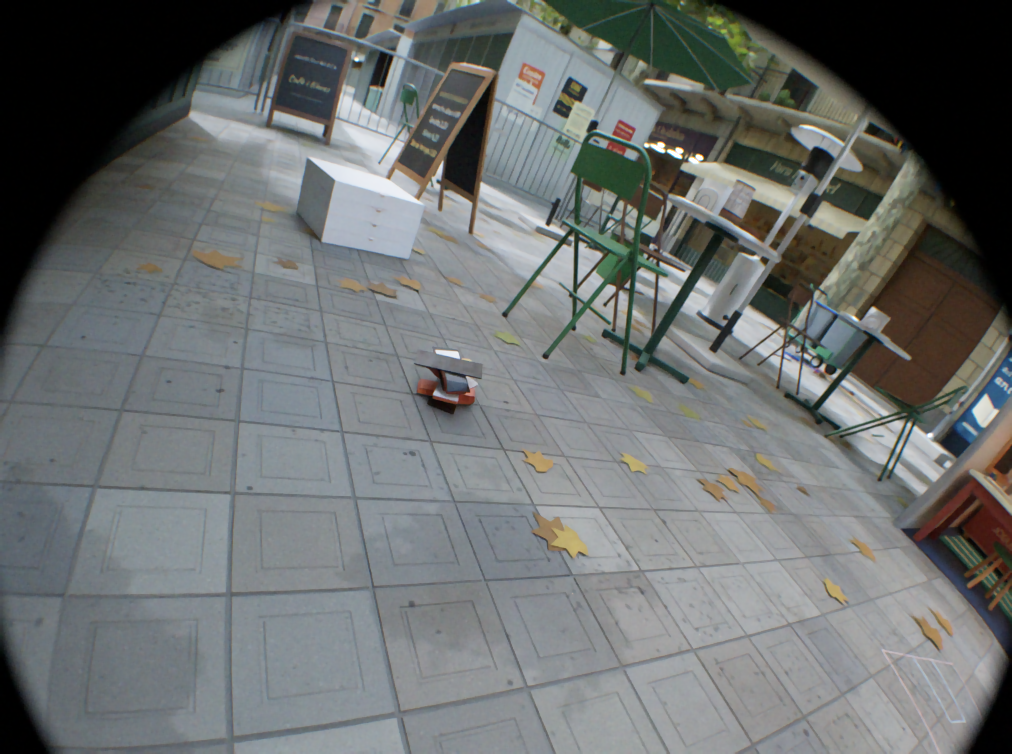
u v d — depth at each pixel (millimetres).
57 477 602
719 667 887
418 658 650
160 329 964
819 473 2256
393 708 581
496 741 603
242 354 1027
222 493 723
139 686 470
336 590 681
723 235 1956
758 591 1157
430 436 1079
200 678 508
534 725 643
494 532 917
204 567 614
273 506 743
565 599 857
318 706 544
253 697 519
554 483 1146
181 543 624
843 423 3885
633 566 1020
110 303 958
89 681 446
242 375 967
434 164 2705
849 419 4248
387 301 1601
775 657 981
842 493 2180
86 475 629
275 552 681
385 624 669
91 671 454
